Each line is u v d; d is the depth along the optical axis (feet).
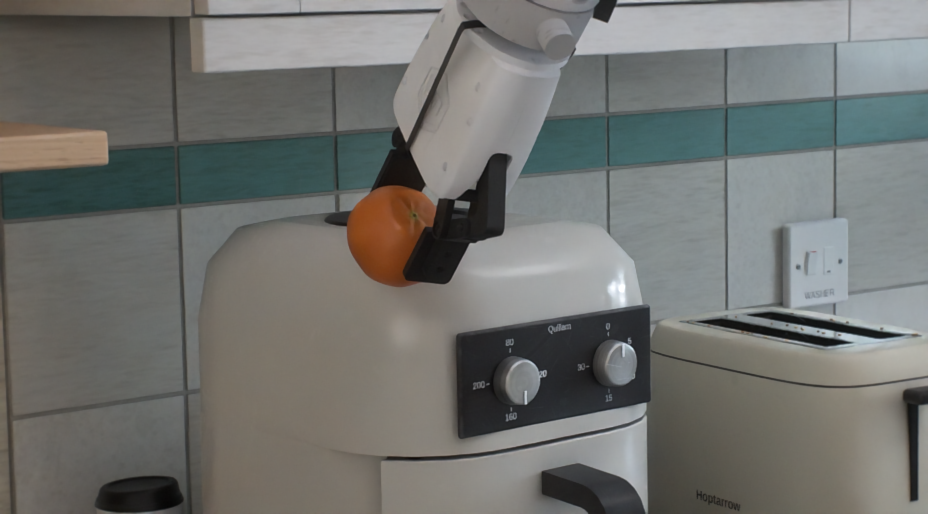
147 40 5.623
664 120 6.747
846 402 5.448
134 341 5.679
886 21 5.833
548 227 4.974
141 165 5.644
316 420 4.779
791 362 5.527
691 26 5.404
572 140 6.528
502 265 4.750
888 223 7.414
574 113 6.522
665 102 6.742
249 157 5.841
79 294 5.571
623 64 6.622
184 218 5.736
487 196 4.158
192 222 5.752
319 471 4.789
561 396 4.809
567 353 4.810
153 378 5.724
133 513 5.299
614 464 4.945
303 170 5.950
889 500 5.512
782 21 5.596
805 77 7.108
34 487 5.544
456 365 4.620
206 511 5.206
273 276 4.903
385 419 4.660
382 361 4.645
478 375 4.645
